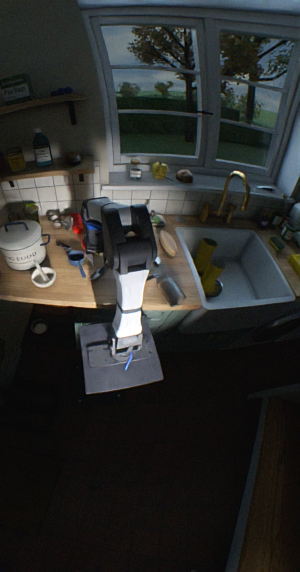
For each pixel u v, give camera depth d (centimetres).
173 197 84.3
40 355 135.5
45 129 80.5
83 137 78.7
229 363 78.3
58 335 140.6
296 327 41.4
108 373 46.4
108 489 44.7
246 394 53.6
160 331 78.5
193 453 43.7
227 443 36.9
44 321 152.2
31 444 83.3
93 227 58.8
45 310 166.0
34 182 103.1
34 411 101.2
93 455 68.3
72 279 77.3
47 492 50.8
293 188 42.2
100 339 55.4
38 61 56.2
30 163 91.4
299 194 40.7
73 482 54.6
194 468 35.4
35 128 73.2
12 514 38.6
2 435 91.1
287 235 46.3
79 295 70.8
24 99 61.9
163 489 32.9
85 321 86.0
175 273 65.2
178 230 83.0
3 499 48.5
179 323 69.7
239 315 48.0
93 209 49.4
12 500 47.6
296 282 33.8
